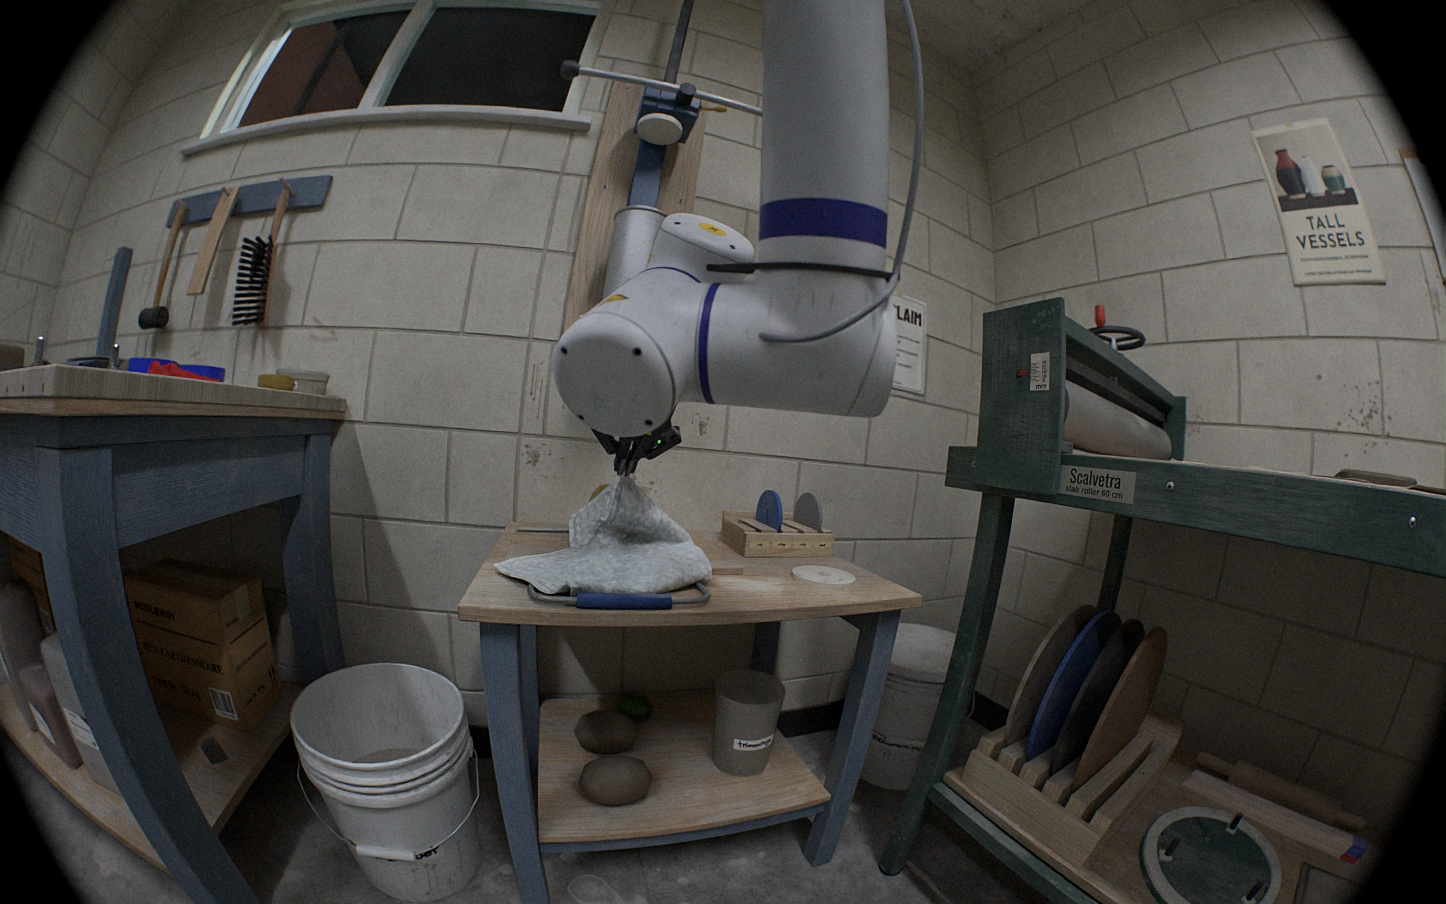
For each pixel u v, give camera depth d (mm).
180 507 295
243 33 369
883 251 285
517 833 479
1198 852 240
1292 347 396
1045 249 1067
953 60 1162
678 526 680
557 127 811
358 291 716
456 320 800
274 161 569
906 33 1094
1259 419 499
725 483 1024
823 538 846
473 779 792
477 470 845
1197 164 522
